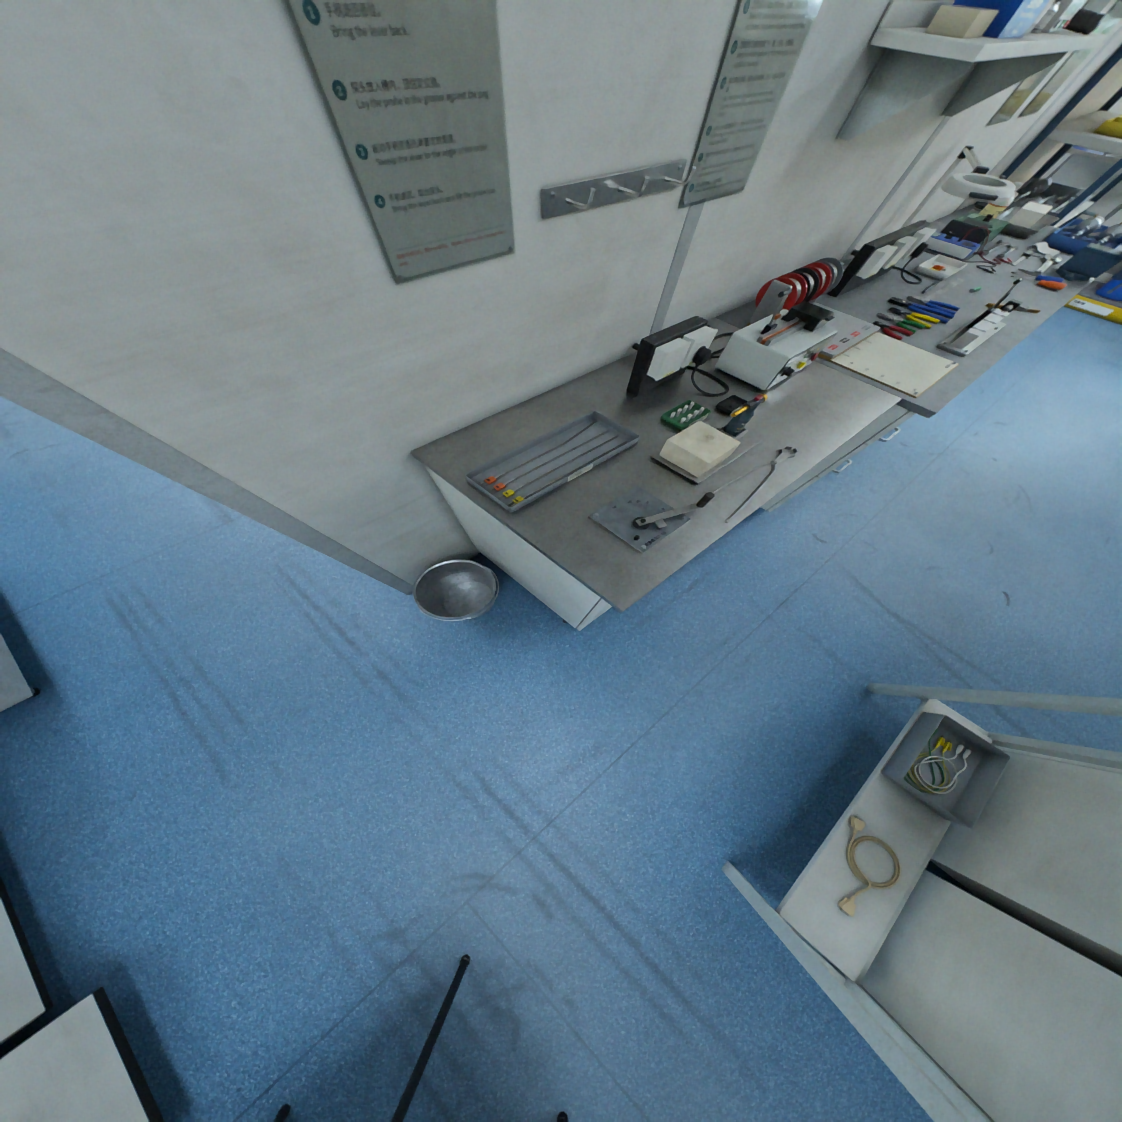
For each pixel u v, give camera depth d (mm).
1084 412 2341
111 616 1374
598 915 1028
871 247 1124
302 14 305
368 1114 838
